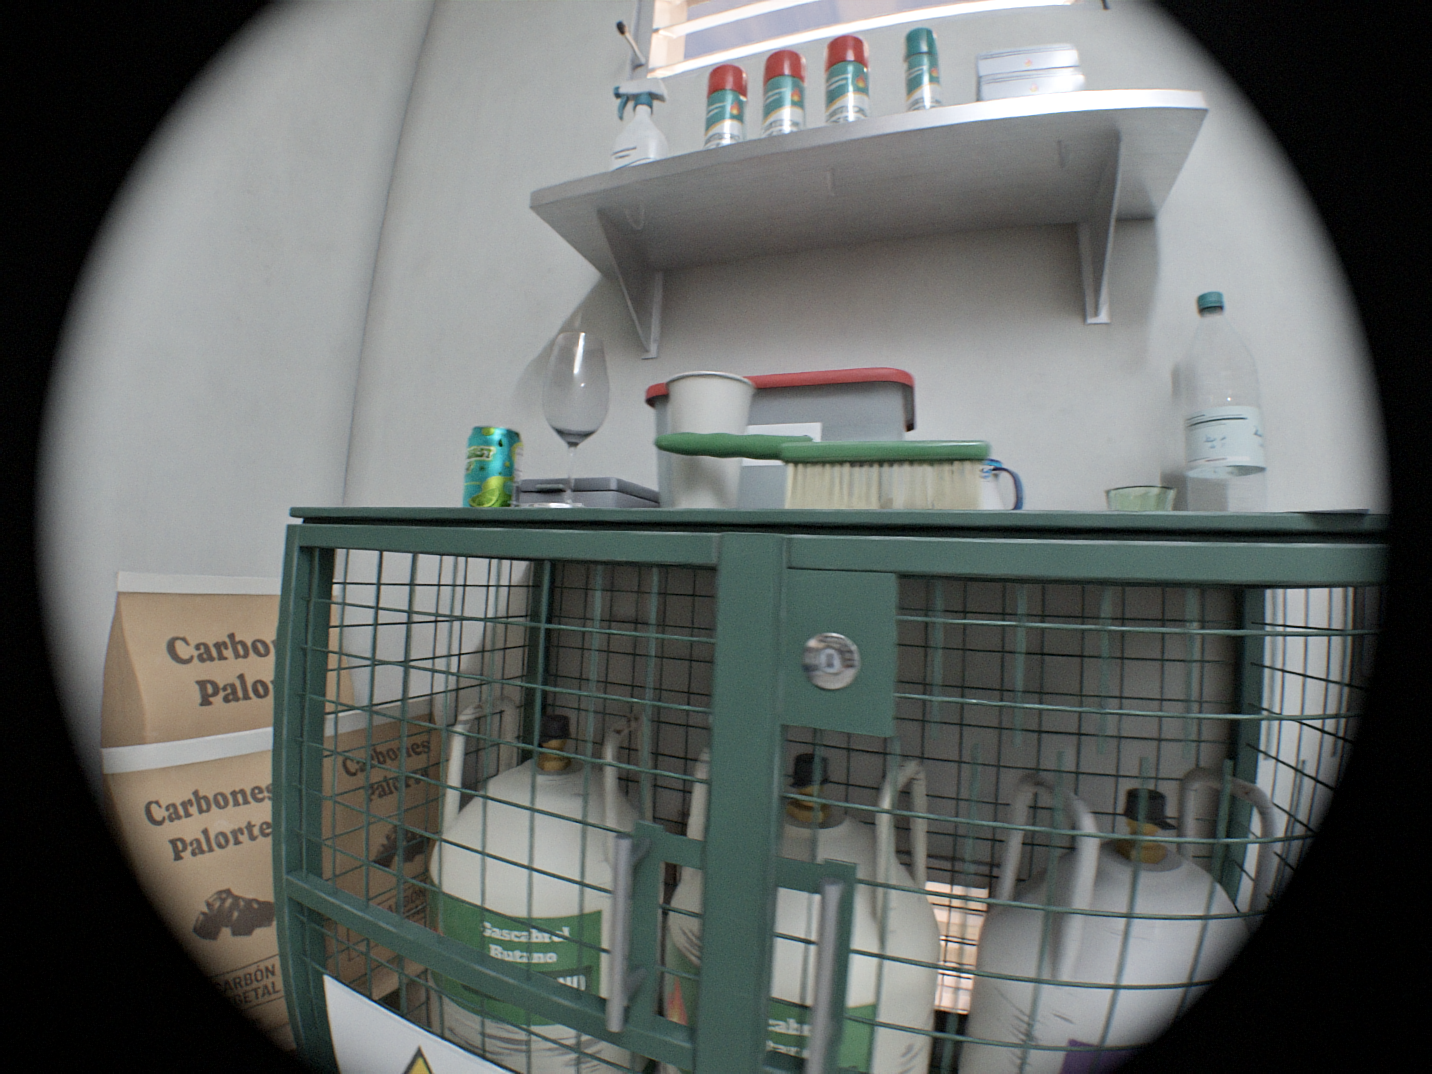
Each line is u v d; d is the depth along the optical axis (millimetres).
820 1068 319
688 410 549
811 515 417
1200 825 670
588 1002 431
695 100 1060
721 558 418
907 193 782
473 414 1162
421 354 1236
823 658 388
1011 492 803
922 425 856
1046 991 444
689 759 900
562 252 1128
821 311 929
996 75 681
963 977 728
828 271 932
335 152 1197
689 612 954
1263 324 701
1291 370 683
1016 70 672
